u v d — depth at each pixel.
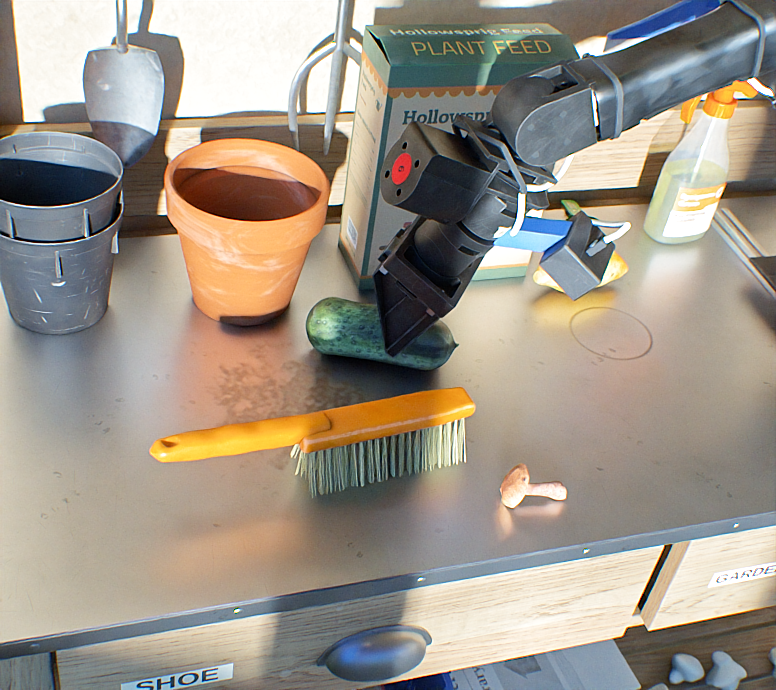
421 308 0.990
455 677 1.464
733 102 1.196
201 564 0.853
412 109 1.019
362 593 0.869
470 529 0.915
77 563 0.839
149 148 1.148
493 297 1.170
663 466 1.003
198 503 0.900
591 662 1.509
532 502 0.948
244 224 0.969
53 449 0.925
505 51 1.026
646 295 1.209
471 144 0.907
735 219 1.319
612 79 0.864
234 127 1.161
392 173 0.890
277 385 1.021
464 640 0.976
